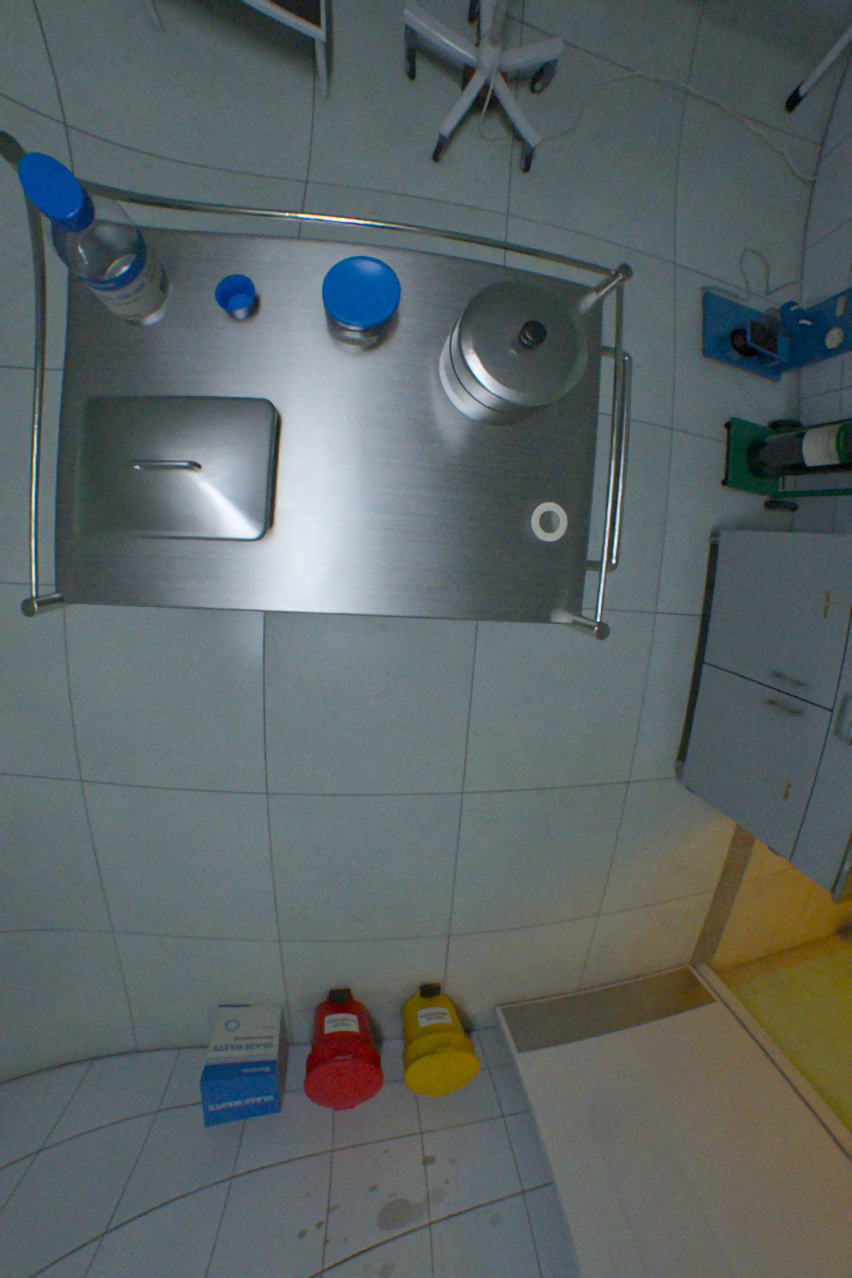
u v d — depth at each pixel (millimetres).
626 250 1395
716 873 1931
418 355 569
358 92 1147
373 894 1588
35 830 1305
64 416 489
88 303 472
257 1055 1366
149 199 424
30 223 407
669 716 1712
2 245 1041
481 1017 1806
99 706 1300
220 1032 1430
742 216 1456
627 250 1395
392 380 569
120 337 488
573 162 1306
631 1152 1232
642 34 1282
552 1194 1238
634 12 1268
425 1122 1395
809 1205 1196
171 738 1364
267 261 509
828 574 1099
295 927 1552
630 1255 1071
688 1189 1176
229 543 562
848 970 2060
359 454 576
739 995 1949
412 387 575
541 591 653
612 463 587
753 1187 1200
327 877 1543
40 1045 1426
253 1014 1529
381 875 1581
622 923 1859
